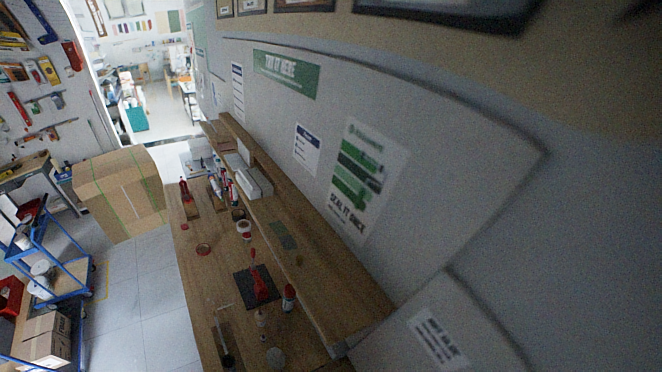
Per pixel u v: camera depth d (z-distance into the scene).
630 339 0.191
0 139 1.811
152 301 2.113
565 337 0.264
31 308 1.953
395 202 0.505
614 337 0.202
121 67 7.076
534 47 0.188
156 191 2.391
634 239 0.173
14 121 1.775
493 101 0.260
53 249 2.430
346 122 0.552
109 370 1.707
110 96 2.915
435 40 0.287
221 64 1.358
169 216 1.526
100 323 1.938
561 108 0.189
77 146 2.396
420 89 0.345
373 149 0.506
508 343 0.352
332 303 0.664
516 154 0.253
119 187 2.098
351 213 0.672
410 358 0.624
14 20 1.311
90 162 2.119
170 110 5.572
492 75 0.241
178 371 1.757
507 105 0.245
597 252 0.202
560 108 0.189
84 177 1.935
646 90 0.152
